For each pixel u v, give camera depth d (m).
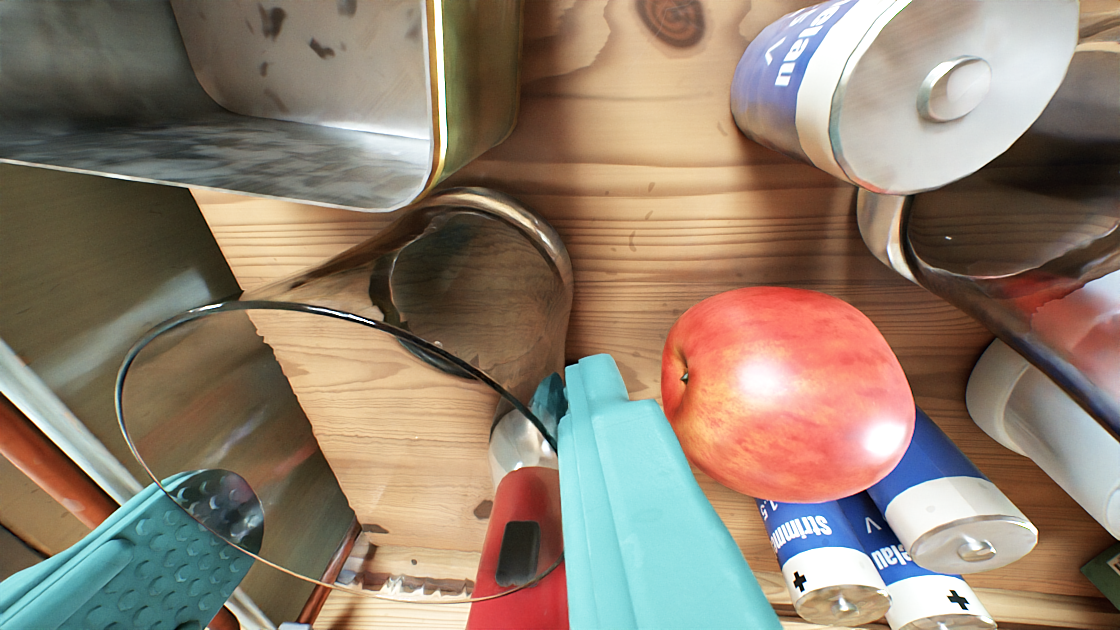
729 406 0.099
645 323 0.157
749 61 0.101
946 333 0.148
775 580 0.260
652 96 0.116
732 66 0.110
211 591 0.083
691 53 0.109
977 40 0.057
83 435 0.139
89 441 0.141
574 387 0.072
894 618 0.156
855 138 0.065
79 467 0.143
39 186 0.125
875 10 0.060
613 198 0.132
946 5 0.056
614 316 0.157
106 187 0.143
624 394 0.068
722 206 0.130
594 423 0.058
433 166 0.061
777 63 0.084
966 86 0.059
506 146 0.126
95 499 0.146
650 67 0.112
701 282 0.146
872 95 0.062
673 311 0.153
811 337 0.098
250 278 0.162
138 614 0.070
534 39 0.111
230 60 0.117
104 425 0.143
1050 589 0.230
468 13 0.066
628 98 0.116
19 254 0.121
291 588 0.236
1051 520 0.198
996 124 0.062
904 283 0.139
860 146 0.066
